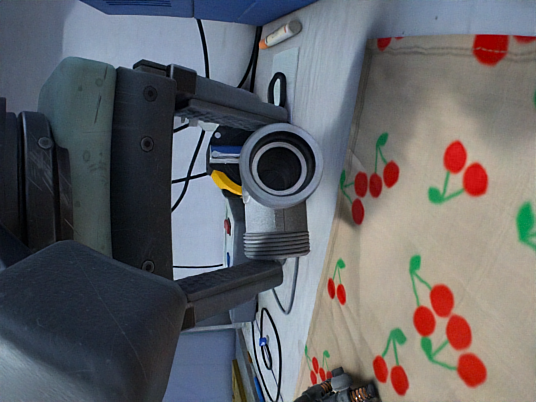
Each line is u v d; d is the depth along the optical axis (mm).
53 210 53
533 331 81
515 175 90
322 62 233
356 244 188
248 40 469
